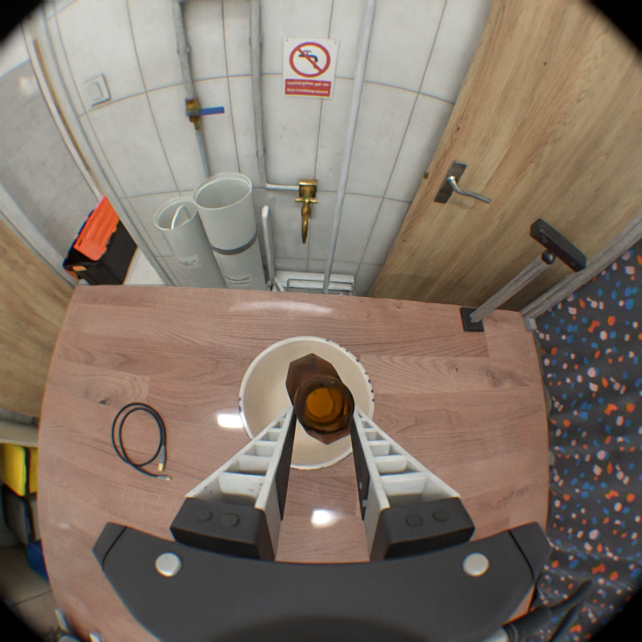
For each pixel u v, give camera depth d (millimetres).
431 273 1012
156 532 329
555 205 567
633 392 236
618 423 264
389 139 627
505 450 443
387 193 820
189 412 440
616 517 171
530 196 571
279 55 405
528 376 521
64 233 1323
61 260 1267
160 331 500
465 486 411
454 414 475
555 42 149
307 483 407
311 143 657
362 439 99
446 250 871
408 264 972
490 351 541
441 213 714
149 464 387
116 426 406
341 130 613
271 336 517
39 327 1075
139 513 339
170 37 303
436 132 579
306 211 724
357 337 531
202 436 424
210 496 66
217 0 240
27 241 908
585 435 347
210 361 485
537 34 157
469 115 410
